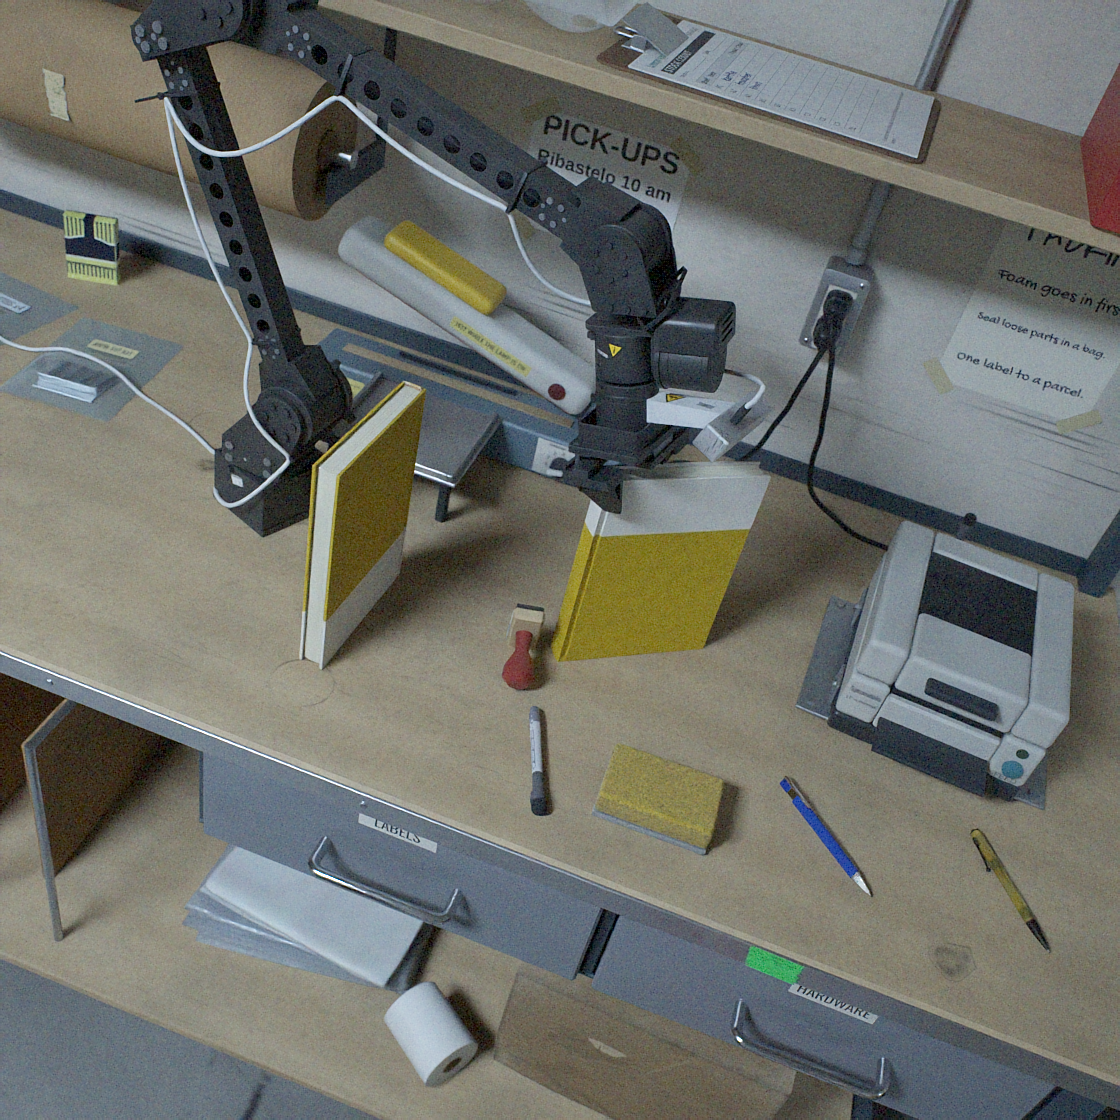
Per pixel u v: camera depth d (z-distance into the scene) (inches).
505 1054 61.01
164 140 50.07
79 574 45.58
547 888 41.84
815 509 59.55
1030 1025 38.55
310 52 37.63
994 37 47.04
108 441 52.25
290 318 45.34
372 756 41.62
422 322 63.17
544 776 42.50
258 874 64.91
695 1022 44.03
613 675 47.27
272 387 45.62
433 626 47.35
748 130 41.03
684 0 49.70
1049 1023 38.76
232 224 43.83
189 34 38.01
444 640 46.86
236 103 48.68
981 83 48.16
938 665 43.57
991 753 44.81
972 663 44.04
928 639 44.62
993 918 41.66
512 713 44.56
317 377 46.16
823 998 40.75
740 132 41.15
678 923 39.36
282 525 49.90
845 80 46.28
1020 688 43.48
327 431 48.40
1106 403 54.50
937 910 41.43
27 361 55.65
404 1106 59.19
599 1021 55.85
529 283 59.84
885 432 58.77
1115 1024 39.25
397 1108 59.04
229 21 37.14
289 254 63.16
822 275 54.55
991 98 48.38
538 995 56.41
